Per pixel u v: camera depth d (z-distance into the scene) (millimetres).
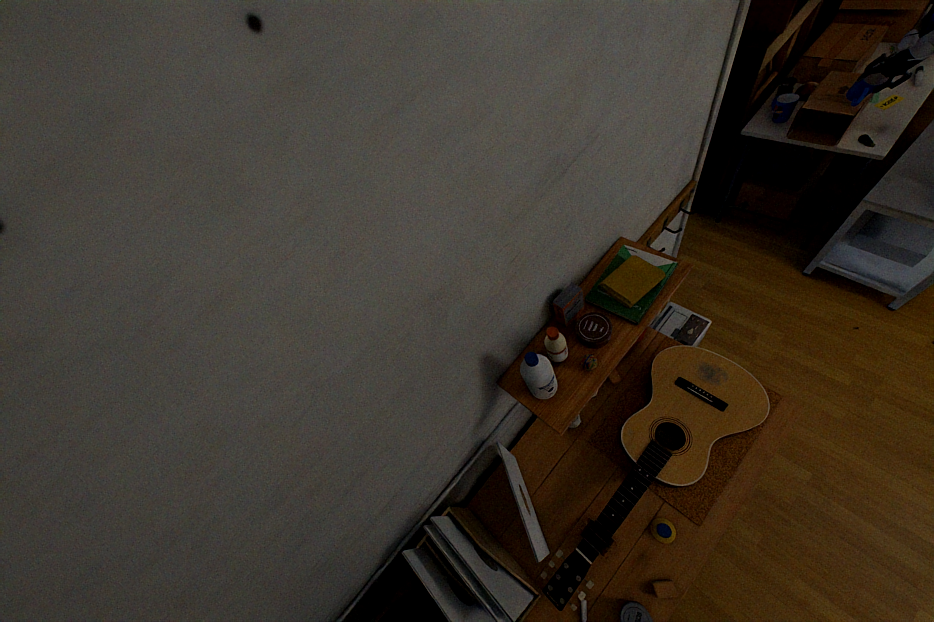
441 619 963
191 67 264
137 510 415
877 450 1654
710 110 1054
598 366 888
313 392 515
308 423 540
